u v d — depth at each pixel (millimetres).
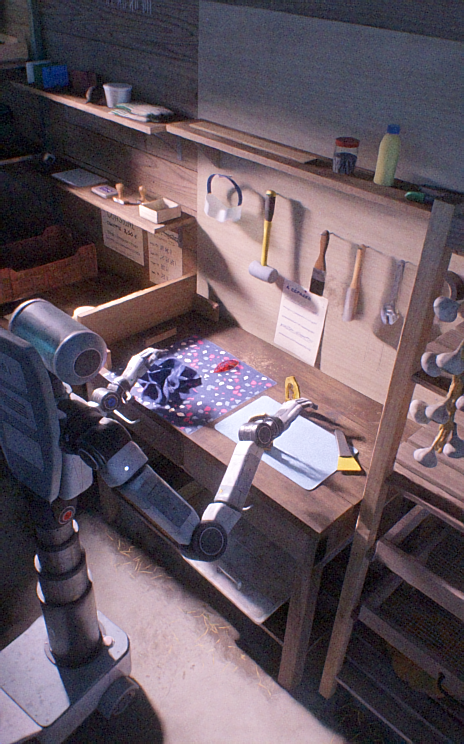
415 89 1634
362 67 1712
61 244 3134
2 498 2877
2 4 2844
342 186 1717
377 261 1927
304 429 2007
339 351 2187
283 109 1951
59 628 1914
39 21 2658
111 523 2787
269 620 2214
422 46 1576
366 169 1824
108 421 1447
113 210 2501
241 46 1967
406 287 1891
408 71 1627
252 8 1882
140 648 2319
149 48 2299
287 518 1744
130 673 2240
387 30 1622
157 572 2588
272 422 1700
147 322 2449
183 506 1501
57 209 3132
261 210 2183
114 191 2617
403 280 1889
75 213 3116
